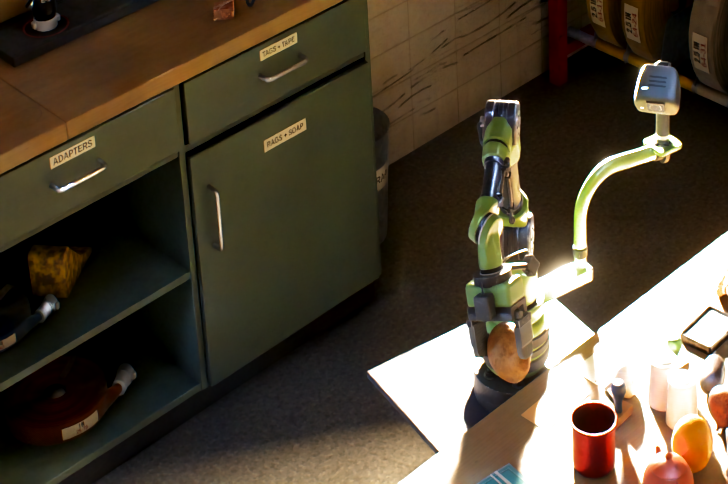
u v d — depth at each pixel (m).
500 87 6.111
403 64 5.721
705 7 5.613
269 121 4.609
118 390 4.612
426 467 3.133
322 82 5.028
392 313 5.086
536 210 5.510
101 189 4.253
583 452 3.067
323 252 4.874
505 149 3.066
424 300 5.133
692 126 5.898
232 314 4.672
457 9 5.852
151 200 4.606
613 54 6.050
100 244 4.682
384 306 5.117
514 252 3.298
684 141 5.818
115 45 4.447
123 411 4.590
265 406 4.755
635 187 5.594
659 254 5.271
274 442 4.627
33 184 4.103
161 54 4.392
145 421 4.561
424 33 5.761
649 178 5.635
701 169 5.665
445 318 5.052
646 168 5.687
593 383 3.310
